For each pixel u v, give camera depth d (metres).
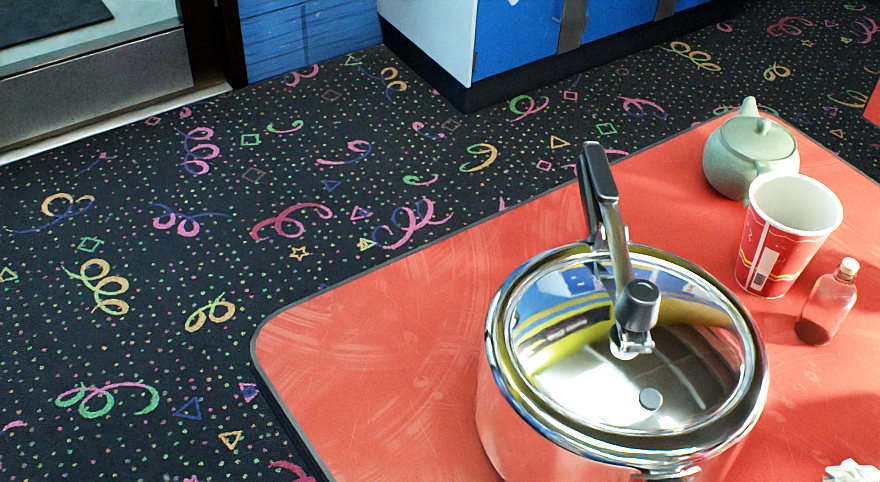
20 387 1.599
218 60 2.287
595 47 2.454
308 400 0.743
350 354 0.782
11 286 1.780
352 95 2.345
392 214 2.007
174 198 2.006
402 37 2.428
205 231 1.932
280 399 0.742
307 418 0.730
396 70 2.446
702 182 0.990
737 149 0.928
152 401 1.596
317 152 2.158
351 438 0.718
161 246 1.890
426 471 0.699
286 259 1.883
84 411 1.570
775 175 0.836
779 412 0.760
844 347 0.819
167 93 2.254
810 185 0.833
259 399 1.614
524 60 2.260
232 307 1.775
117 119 2.205
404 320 0.815
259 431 1.563
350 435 0.720
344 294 0.835
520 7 2.126
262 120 2.243
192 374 1.646
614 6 2.340
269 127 2.222
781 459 0.724
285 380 0.757
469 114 2.310
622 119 2.333
